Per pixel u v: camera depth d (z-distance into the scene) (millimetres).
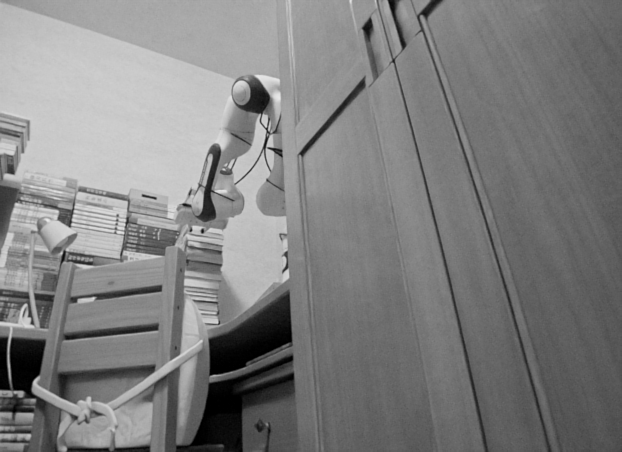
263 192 1203
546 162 382
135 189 1852
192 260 1563
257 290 2129
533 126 401
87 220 1676
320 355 657
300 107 910
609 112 336
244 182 2401
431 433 432
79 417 823
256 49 2551
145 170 2095
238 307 2030
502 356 376
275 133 1209
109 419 805
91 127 2037
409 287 502
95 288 1000
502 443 357
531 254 379
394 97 600
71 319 971
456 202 462
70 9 2164
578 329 328
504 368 372
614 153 328
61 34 2181
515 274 390
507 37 447
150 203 1849
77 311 979
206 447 998
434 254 476
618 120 328
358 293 602
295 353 711
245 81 1133
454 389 415
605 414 296
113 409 834
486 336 396
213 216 1325
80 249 1606
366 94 684
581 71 364
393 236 558
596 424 300
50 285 1489
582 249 338
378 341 544
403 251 523
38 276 1479
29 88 1943
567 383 327
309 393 649
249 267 2165
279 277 2217
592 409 305
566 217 356
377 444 506
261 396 1000
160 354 877
